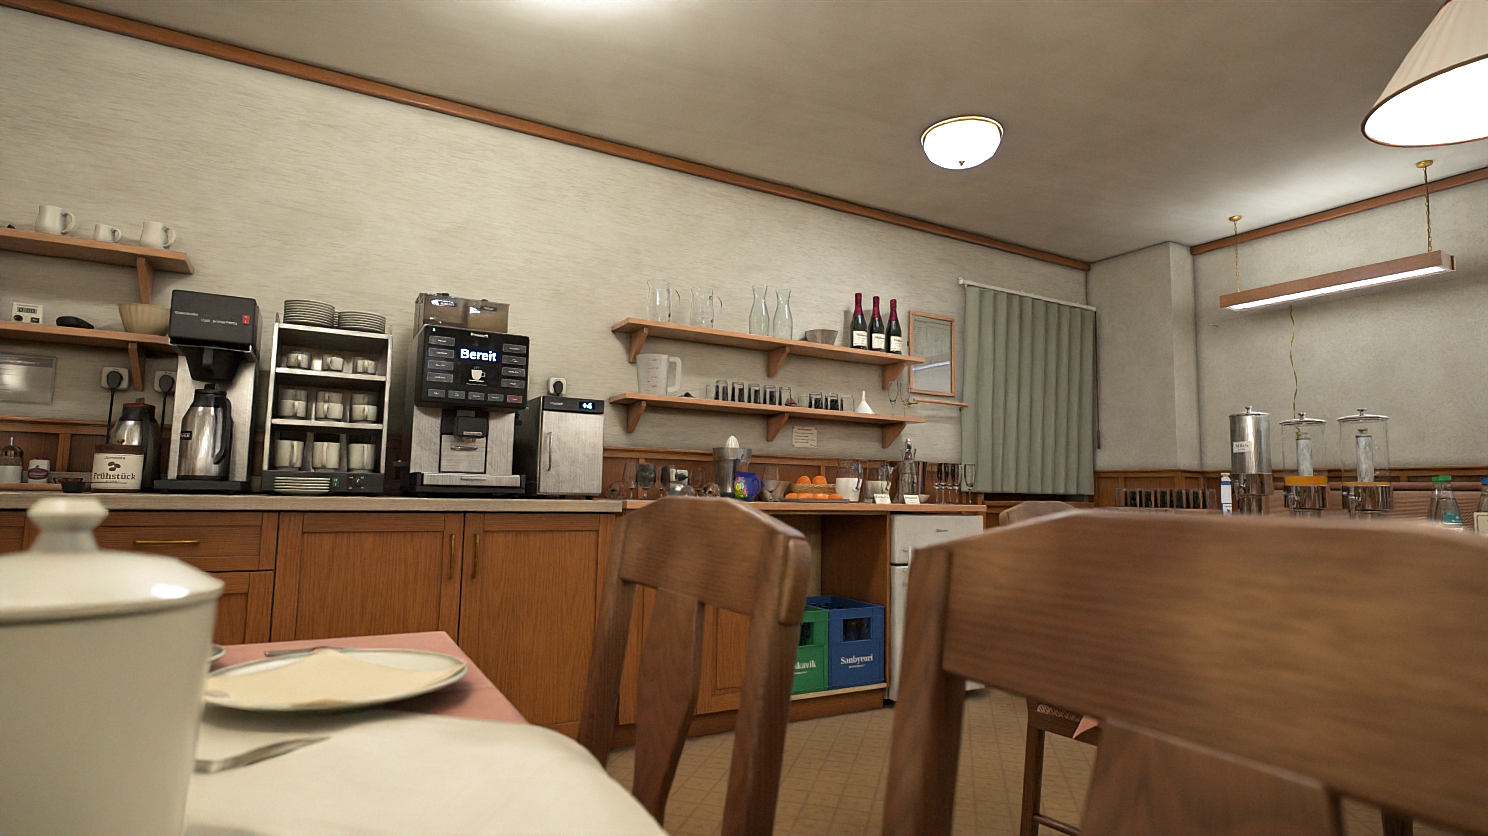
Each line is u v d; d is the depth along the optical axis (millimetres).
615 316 3402
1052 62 2734
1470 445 3511
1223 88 2884
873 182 3812
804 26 2553
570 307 3303
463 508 2391
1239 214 4139
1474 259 3540
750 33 2597
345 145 2912
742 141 3396
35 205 2451
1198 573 324
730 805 586
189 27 2626
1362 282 3647
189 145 2667
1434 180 3659
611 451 3324
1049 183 3782
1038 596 394
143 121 2607
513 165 3226
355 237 2906
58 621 297
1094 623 362
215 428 2295
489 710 627
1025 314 4593
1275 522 302
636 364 3348
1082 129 3224
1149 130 3221
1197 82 2846
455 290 3072
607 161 3438
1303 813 273
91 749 299
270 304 2752
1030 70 2788
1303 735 279
